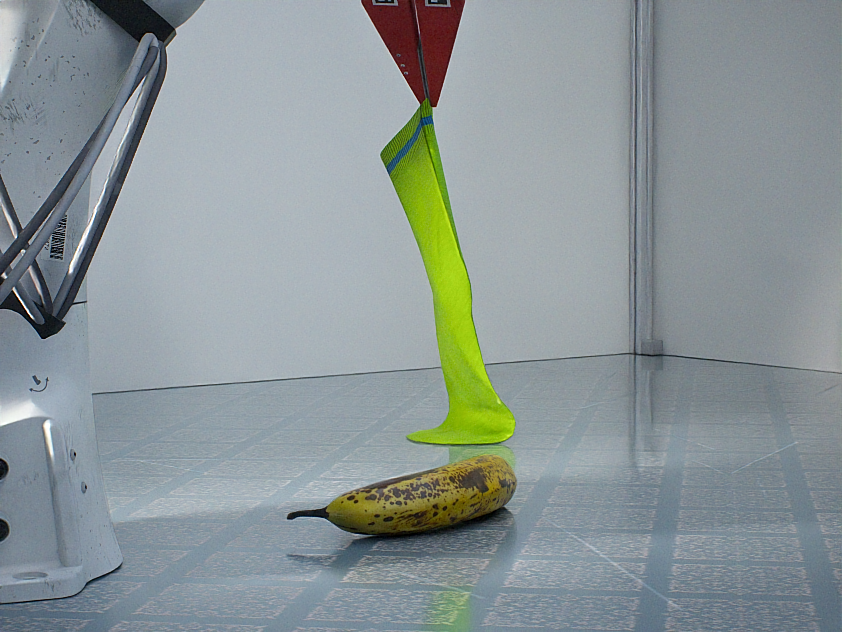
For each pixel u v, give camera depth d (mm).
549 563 993
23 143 929
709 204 2133
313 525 1107
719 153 2117
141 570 979
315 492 1226
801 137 2016
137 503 1186
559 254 2153
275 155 1921
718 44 2110
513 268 2114
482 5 2069
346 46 1965
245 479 1282
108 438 1492
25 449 927
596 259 2187
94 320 1810
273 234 1925
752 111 2072
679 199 2172
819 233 2001
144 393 1816
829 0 1975
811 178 2007
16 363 934
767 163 2058
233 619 868
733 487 1240
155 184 1841
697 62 2139
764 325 2072
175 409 1685
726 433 1509
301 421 1596
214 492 1228
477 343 1423
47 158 938
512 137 2103
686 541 1053
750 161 2078
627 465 1339
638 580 950
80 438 958
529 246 2126
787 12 2024
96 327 1812
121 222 1822
